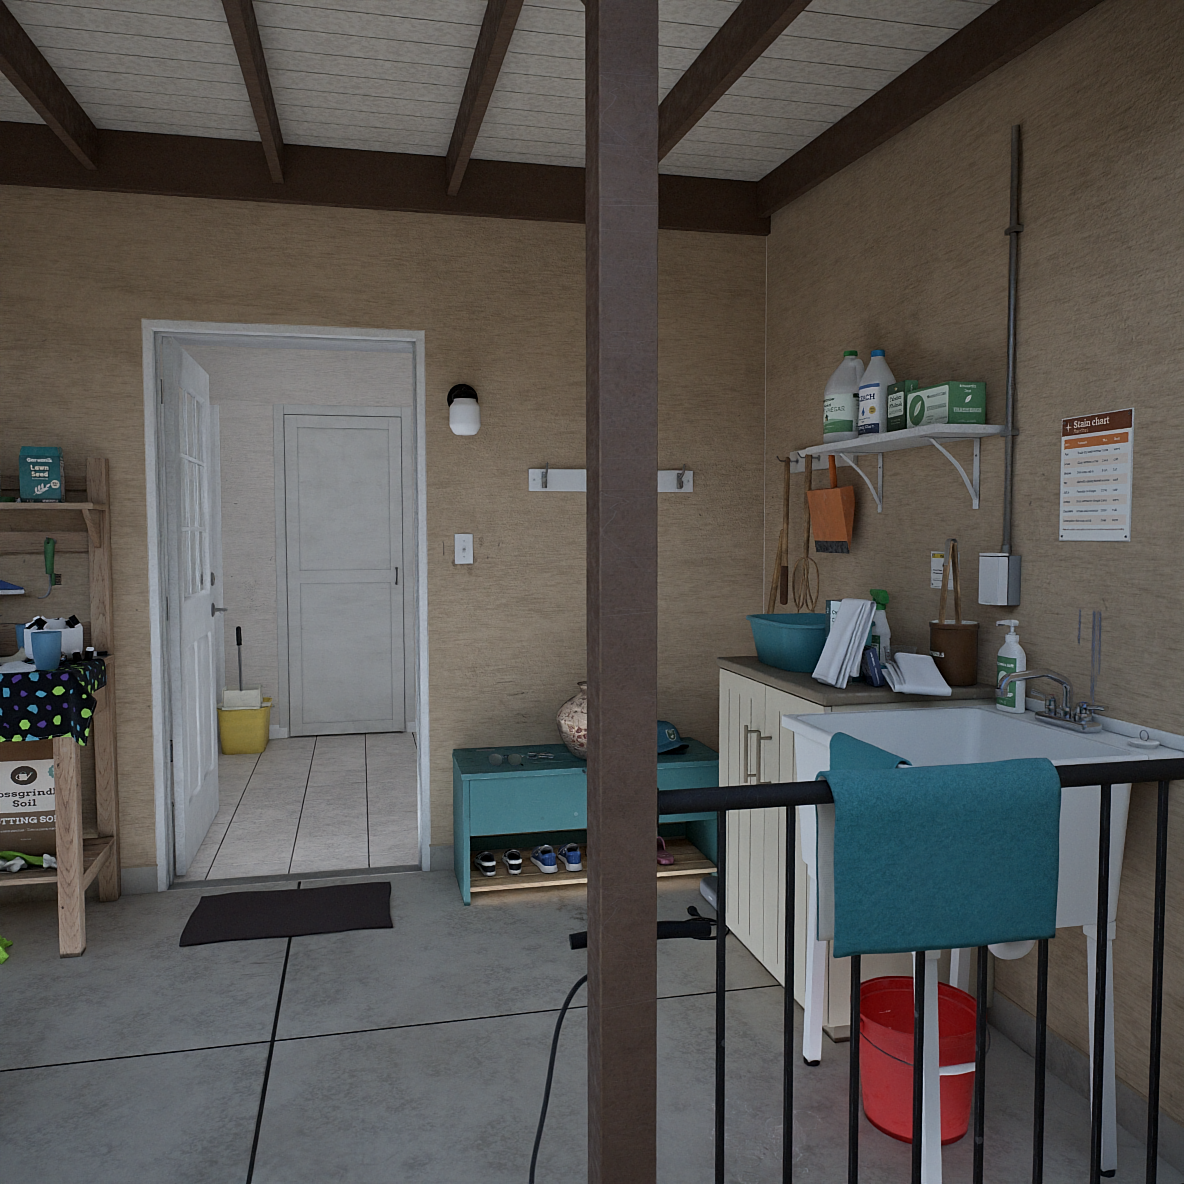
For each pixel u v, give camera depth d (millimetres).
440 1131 2167
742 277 3979
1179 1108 2027
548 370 3826
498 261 3762
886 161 3087
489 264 3755
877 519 3173
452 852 3845
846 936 1583
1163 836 1753
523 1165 2050
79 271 3446
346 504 6313
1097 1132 1756
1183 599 1998
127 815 3578
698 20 2570
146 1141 2133
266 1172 2030
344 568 6332
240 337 3622
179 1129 2176
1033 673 2213
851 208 3308
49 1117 2222
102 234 3456
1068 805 1943
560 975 2927
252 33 2480
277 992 2824
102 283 3464
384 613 6403
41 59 2798
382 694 6428
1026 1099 2283
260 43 2693
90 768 3542
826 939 1664
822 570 3555
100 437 3490
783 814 2715
